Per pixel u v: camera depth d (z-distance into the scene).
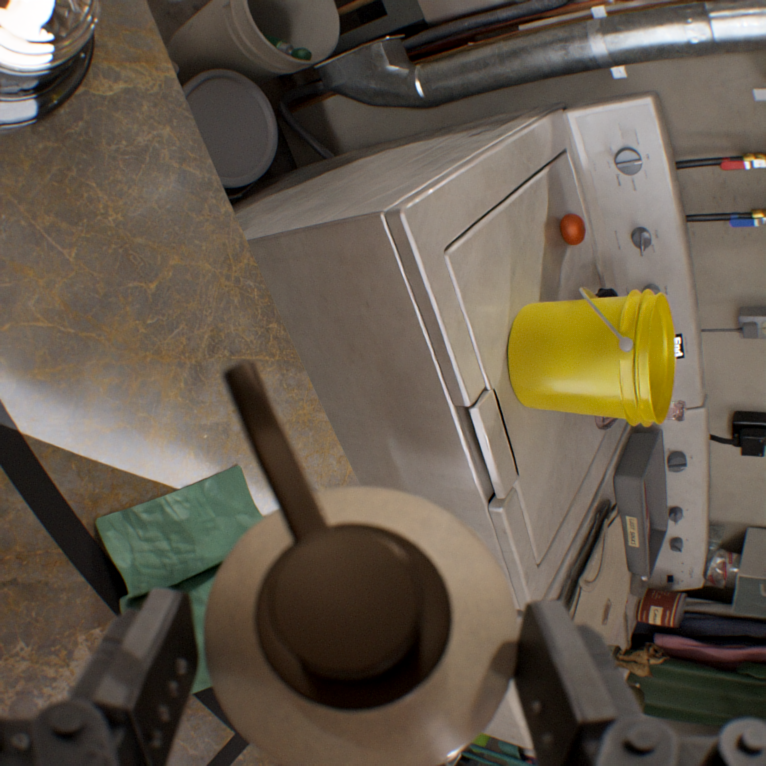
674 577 1.501
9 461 0.354
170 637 0.094
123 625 0.097
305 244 0.715
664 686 1.510
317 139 1.557
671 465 1.274
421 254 0.629
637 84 0.997
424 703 0.097
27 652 0.353
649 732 0.066
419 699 0.096
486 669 0.105
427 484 0.859
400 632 0.066
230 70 1.235
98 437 0.411
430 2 1.198
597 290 1.056
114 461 0.422
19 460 0.360
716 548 1.467
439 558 0.113
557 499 0.939
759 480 1.332
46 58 0.288
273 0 1.292
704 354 1.258
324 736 0.096
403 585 0.069
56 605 0.377
